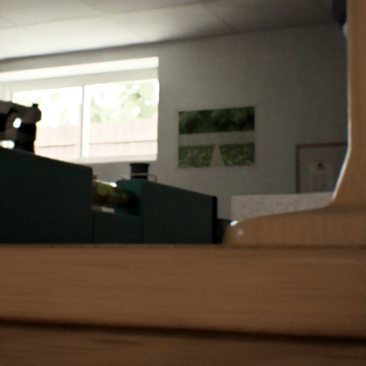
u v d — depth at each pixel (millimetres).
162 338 265
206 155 5336
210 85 5409
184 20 5135
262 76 5264
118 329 272
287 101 5165
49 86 6289
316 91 5095
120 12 5012
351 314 218
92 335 276
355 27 390
